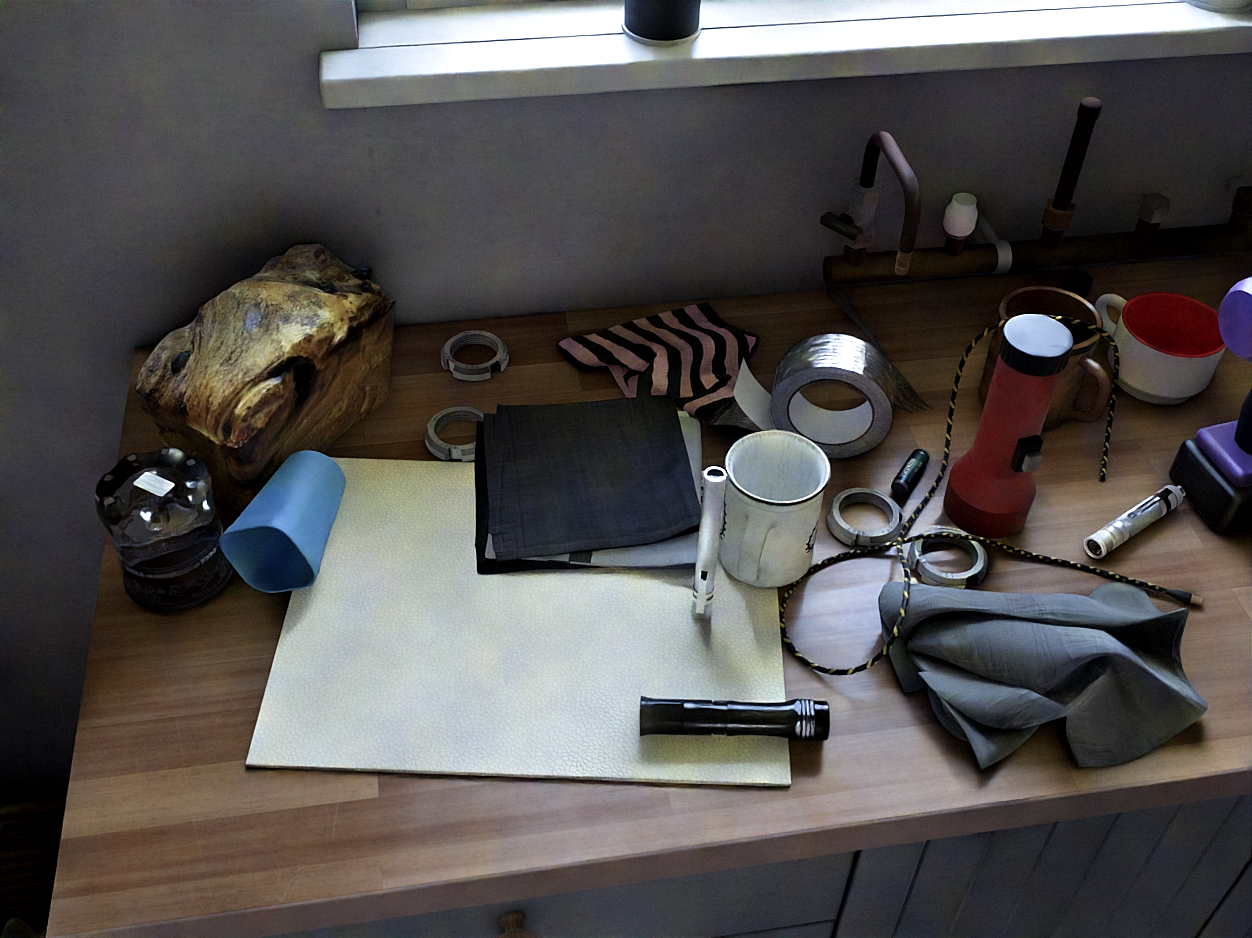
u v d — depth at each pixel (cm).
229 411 95.9
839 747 89.9
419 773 87.7
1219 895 111.1
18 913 172.1
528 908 92.4
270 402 97.4
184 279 114.2
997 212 123.9
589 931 96.5
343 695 91.5
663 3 101.0
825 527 104.5
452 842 84.2
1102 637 91.6
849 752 89.7
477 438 108.6
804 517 94.2
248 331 98.4
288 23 99.9
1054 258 116.1
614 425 109.4
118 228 109.6
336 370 104.4
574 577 99.6
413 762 87.8
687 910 96.7
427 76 99.5
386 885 82.0
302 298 101.1
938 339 121.6
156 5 97.2
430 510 104.2
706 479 86.9
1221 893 110.9
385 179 110.6
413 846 83.9
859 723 91.4
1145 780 88.7
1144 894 108.4
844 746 90.0
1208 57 115.8
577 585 99.1
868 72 105.4
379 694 91.6
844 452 109.3
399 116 106.8
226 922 80.9
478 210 114.2
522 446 107.4
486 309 121.9
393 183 111.0
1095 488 108.3
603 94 108.4
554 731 89.8
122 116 102.8
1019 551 102.3
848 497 105.7
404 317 120.9
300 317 100.0
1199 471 104.8
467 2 107.3
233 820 84.9
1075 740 89.5
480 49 102.3
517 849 83.9
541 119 109.1
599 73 101.6
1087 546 103.0
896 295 126.2
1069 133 119.0
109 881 81.7
